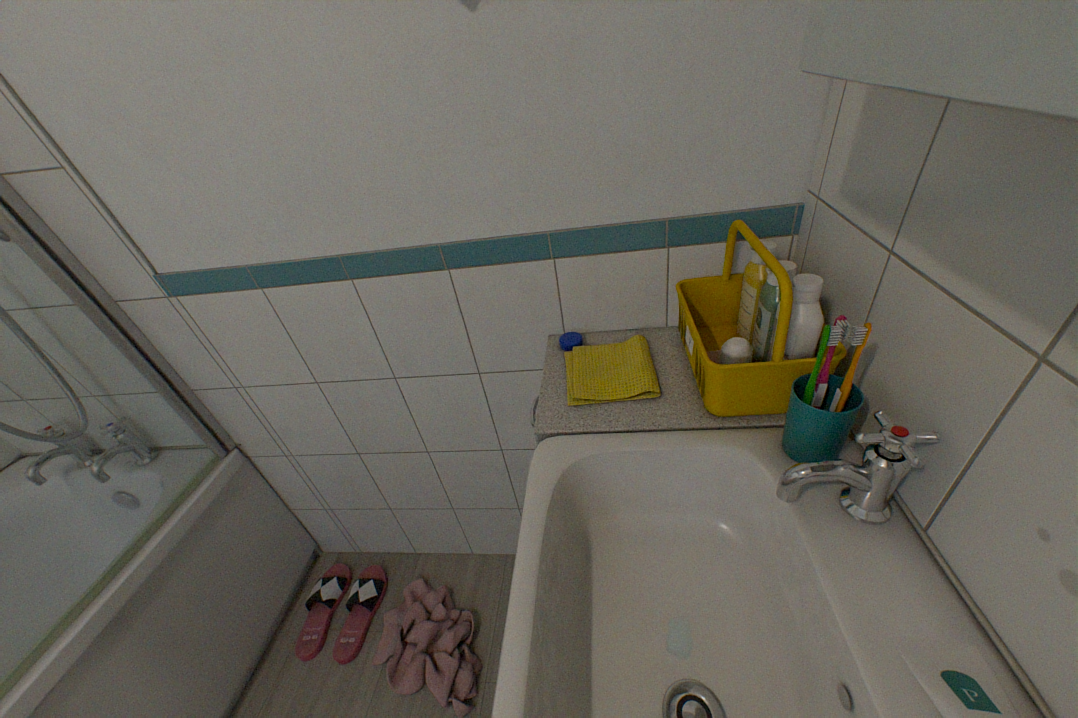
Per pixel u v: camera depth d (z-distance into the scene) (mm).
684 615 567
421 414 1074
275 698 1212
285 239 833
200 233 844
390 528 1409
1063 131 314
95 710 896
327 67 655
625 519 666
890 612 419
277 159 744
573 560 625
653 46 599
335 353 983
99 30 663
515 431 1077
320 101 683
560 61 620
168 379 1053
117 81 701
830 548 472
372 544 1483
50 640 845
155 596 1000
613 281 808
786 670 498
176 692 1041
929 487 457
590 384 730
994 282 369
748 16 572
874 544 469
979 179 379
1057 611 340
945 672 374
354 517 1391
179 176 781
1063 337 320
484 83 645
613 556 639
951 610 415
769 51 591
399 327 921
